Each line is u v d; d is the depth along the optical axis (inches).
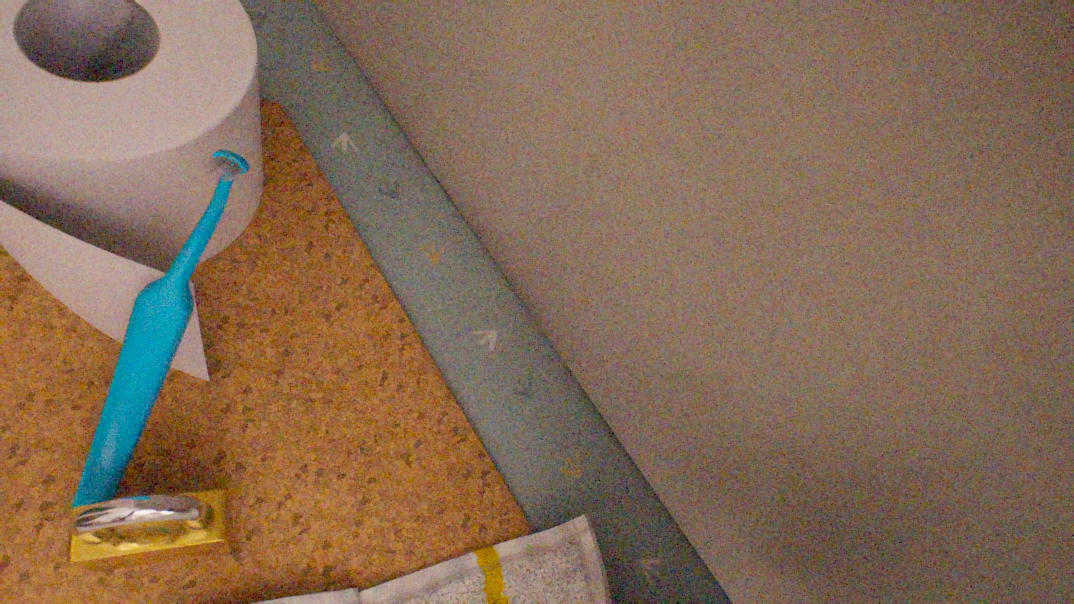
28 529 10.57
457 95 15.85
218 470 11.76
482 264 15.36
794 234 10.33
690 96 10.68
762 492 13.70
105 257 9.16
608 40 11.48
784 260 10.69
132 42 11.53
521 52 13.38
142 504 8.45
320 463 12.35
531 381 14.59
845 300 10.15
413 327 14.19
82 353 11.81
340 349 13.33
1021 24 7.03
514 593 12.40
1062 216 7.51
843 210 9.52
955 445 9.82
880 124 8.59
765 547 14.45
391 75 17.89
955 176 8.18
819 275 10.31
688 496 15.88
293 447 12.31
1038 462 8.98
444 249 15.19
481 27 14.01
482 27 13.98
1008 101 7.42
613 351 15.59
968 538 10.37
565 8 11.92
